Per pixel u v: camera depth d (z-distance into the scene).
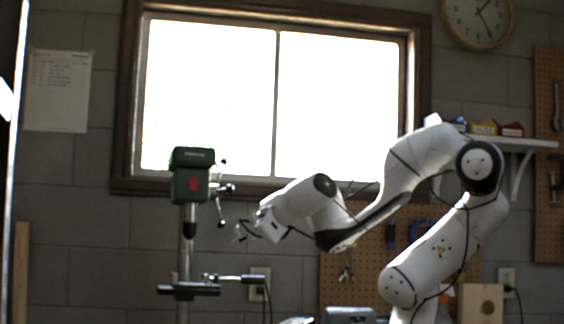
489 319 2.639
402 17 2.790
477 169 1.636
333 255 2.645
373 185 2.813
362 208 2.683
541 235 2.848
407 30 2.810
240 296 2.580
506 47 2.903
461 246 1.710
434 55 2.825
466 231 1.702
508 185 2.856
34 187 2.443
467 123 2.638
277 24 2.774
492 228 1.707
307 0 2.706
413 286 1.681
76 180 2.479
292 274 2.629
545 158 2.878
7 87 1.042
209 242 2.570
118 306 2.479
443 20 2.832
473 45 2.816
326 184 1.749
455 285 2.746
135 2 2.563
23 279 2.360
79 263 2.460
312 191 1.728
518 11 2.931
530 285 2.847
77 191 2.477
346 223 1.790
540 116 2.888
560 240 2.867
